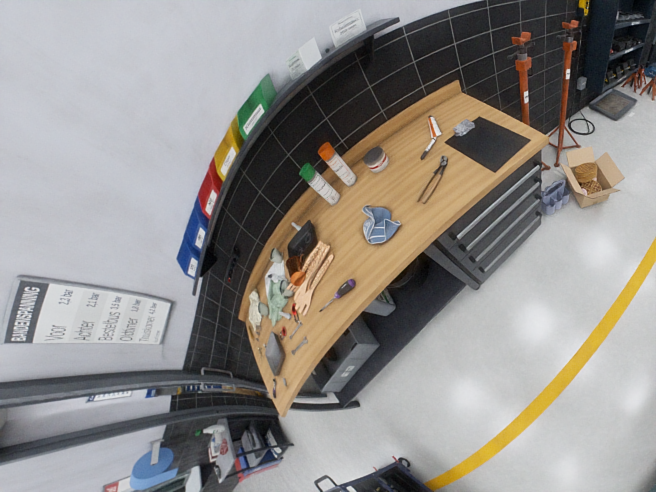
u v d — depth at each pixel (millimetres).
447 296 1237
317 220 725
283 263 596
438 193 802
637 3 1781
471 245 938
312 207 759
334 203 763
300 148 606
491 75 1290
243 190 349
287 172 588
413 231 719
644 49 2869
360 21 437
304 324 489
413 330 1114
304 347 439
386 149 936
